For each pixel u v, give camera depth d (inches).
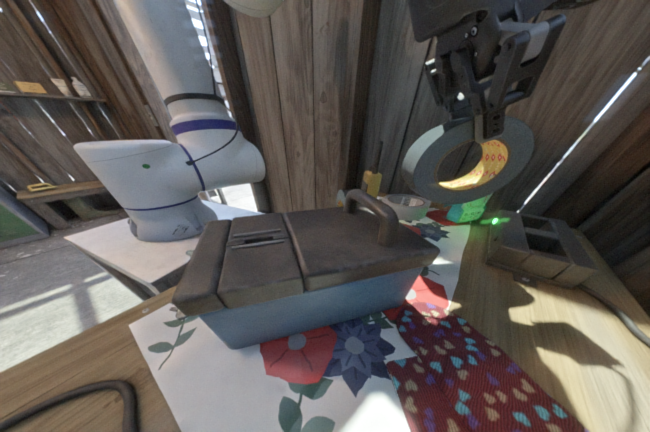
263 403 6.10
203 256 6.05
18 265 53.49
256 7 8.12
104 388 6.35
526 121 17.84
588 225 15.98
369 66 22.02
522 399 6.11
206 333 8.13
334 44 23.51
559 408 5.95
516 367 6.90
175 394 6.30
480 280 11.03
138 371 6.93
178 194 17.62
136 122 74.32
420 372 6.63
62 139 72.71
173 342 7.81
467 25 5.52
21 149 67.17
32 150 68.89
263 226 7.87
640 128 13.43
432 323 8.48
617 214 14.51
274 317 6.51
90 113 72.98
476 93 6.47
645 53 13.10
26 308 40.84
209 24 28.64
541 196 19.99
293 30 25.38
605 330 8.33
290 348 7.62
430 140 8.24
